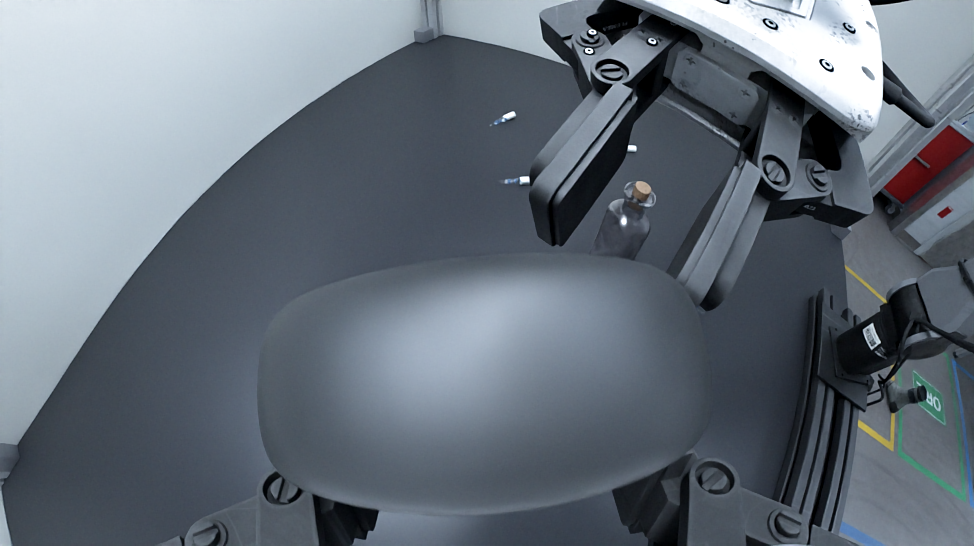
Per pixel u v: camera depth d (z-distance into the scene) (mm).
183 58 346
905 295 203
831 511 215
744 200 61
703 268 61
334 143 561
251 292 418
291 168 535
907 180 1410
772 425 315
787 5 56
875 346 238
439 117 584
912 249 1517
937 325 159
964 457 736
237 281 427
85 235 325
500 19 683
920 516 670
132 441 301
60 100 212
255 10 400
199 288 422
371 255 442
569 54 97
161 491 275
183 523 260
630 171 516
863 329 261
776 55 55
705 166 534
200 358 370
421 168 517
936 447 808
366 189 499
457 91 630
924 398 801
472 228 459
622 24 100
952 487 684
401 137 558
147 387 343
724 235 61
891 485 786
